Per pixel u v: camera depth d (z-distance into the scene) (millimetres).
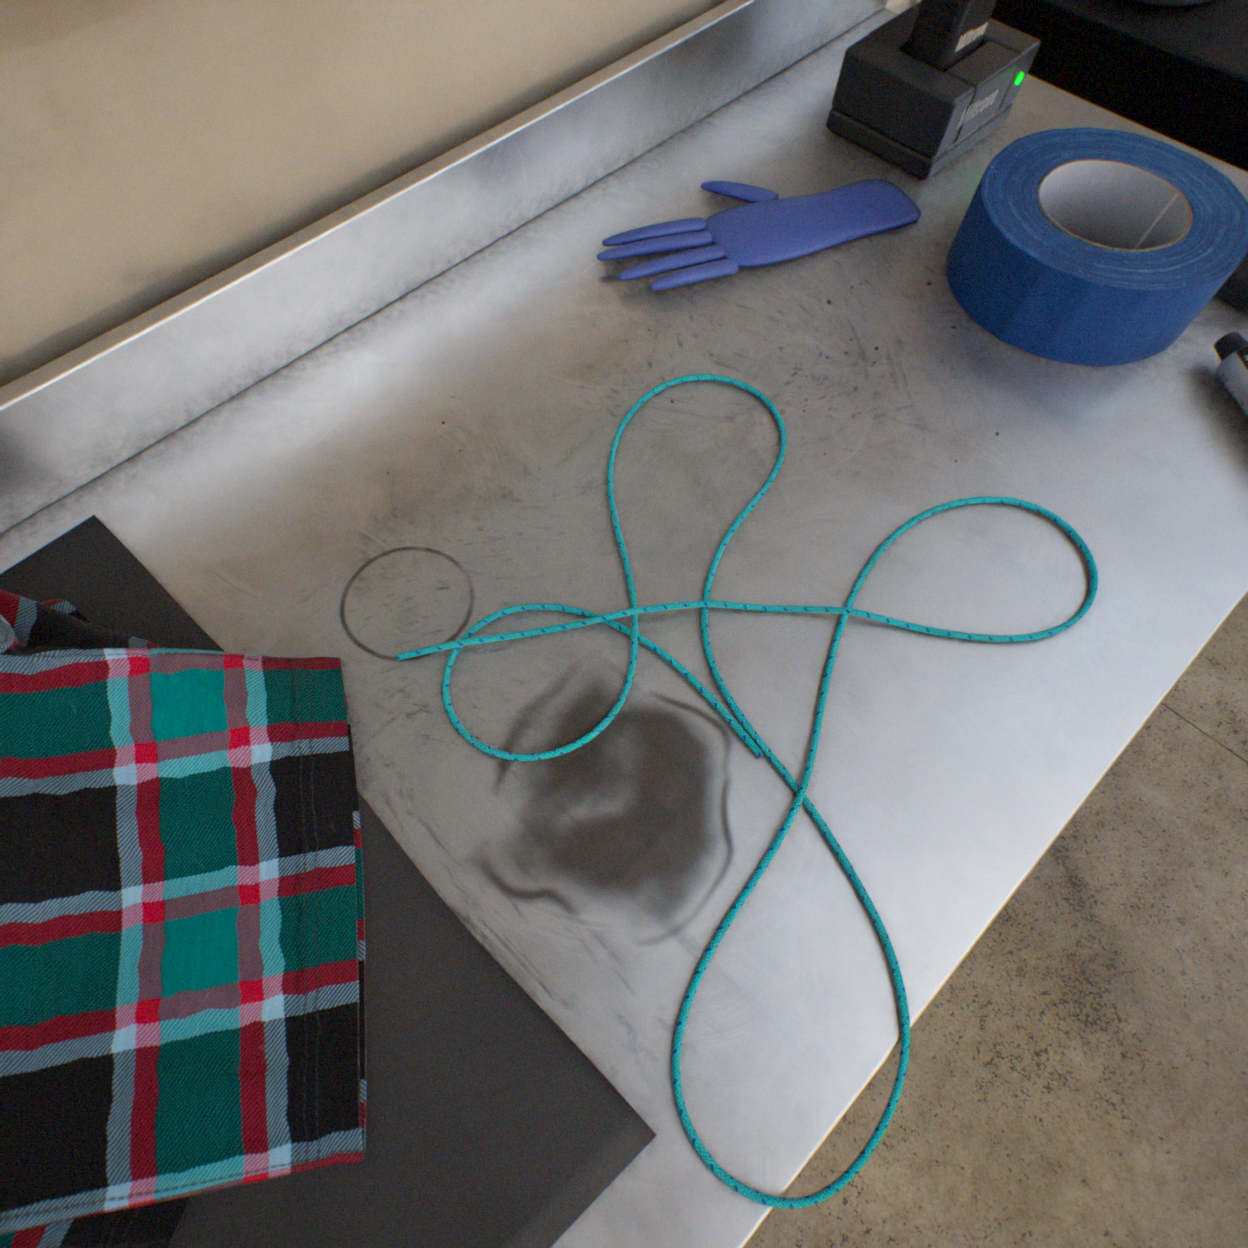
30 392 374
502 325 481
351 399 453
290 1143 284
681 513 419
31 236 359
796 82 601
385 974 313
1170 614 394
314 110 409
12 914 306
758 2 543
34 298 375
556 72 497
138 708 332
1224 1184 1021
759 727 365
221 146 389
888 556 408
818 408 453
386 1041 303
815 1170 1019
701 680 376
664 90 533
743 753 359
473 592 396
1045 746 362
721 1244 278
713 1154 290
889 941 320
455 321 482
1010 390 461
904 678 377
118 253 388
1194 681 1337
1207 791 1251
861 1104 1052
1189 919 1164
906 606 395
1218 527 419
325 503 420
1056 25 646
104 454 419
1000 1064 1075
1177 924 1160
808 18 590
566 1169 285
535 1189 282
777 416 446
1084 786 354
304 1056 296
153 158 372
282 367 464
